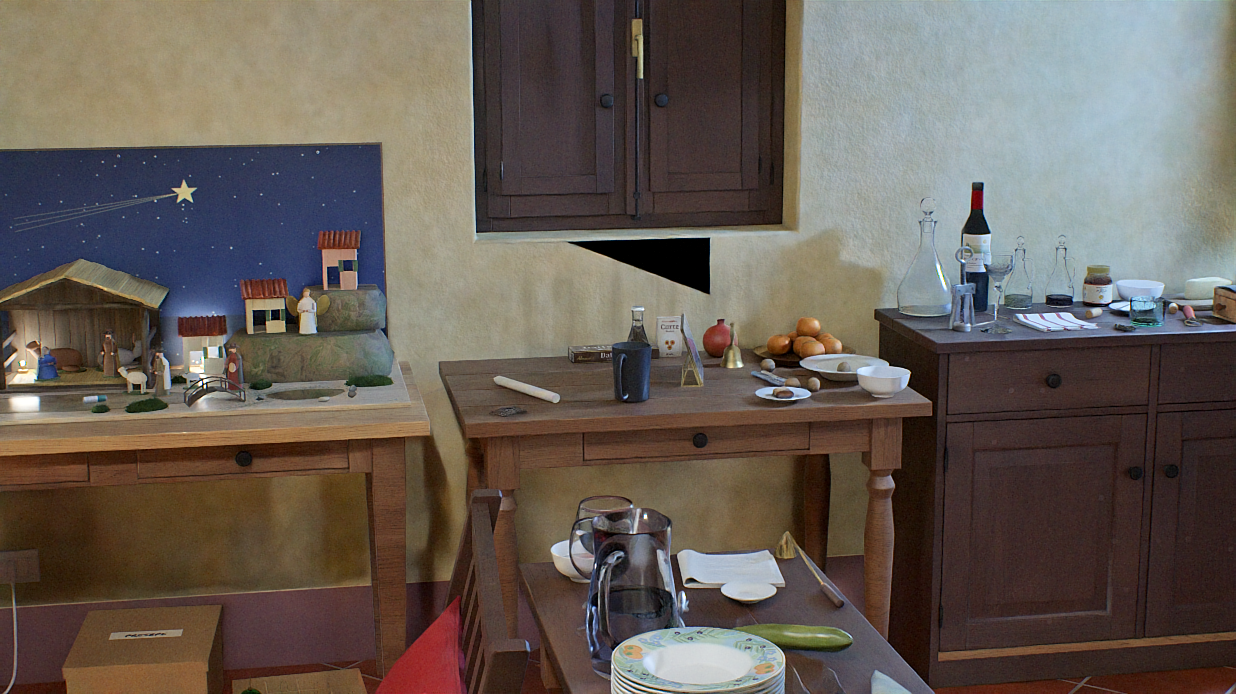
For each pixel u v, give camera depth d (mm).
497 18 4361
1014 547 4276
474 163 4435
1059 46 4525
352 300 4150
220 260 4218
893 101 4474
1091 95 4566
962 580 4267
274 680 4206
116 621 4201
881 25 4431
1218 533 4368
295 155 4202
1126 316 4427
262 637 4447
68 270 3969
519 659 2024
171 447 3683
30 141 4119
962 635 4295
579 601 2601
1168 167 4642
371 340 4127
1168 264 4695
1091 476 4277
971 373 4168
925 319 4397
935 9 4448
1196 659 4428
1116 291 4683
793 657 2382
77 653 4001
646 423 3818
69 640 4361
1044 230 4614
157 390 3922
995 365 4175
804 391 3964
